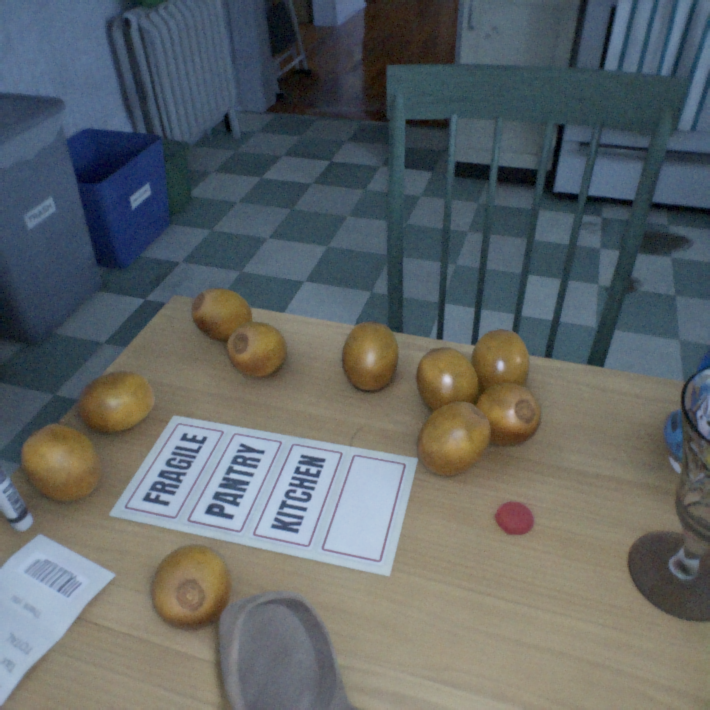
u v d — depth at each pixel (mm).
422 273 2132
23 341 1901
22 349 1886
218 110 2842
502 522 500
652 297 1994
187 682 420
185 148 2418
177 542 501
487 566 477
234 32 3092
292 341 685
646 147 2249
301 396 621
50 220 1832
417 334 1888
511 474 542
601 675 416
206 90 2728
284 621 401
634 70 2034
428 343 676
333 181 2674
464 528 503
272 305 2018
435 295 2035
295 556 488
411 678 418
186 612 407
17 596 468
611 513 510
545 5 2128
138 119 2560
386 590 465
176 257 2252
